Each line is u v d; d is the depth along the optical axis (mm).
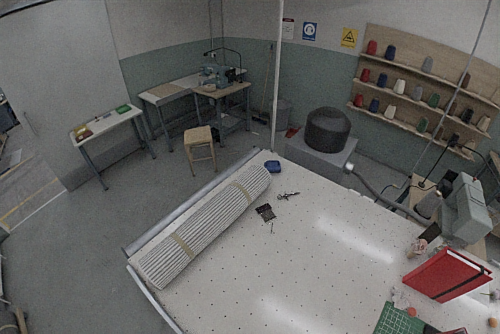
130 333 1054
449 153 1924
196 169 2462
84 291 1208
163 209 1973
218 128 2817
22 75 1107
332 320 649
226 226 917
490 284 626
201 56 3007
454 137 1703
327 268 824
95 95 1903
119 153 2511
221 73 2328
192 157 2514
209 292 732
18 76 1075
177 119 3220
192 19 2515
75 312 1054
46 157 1630
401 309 642
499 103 1191
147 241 901
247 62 3172
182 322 627
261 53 2910
